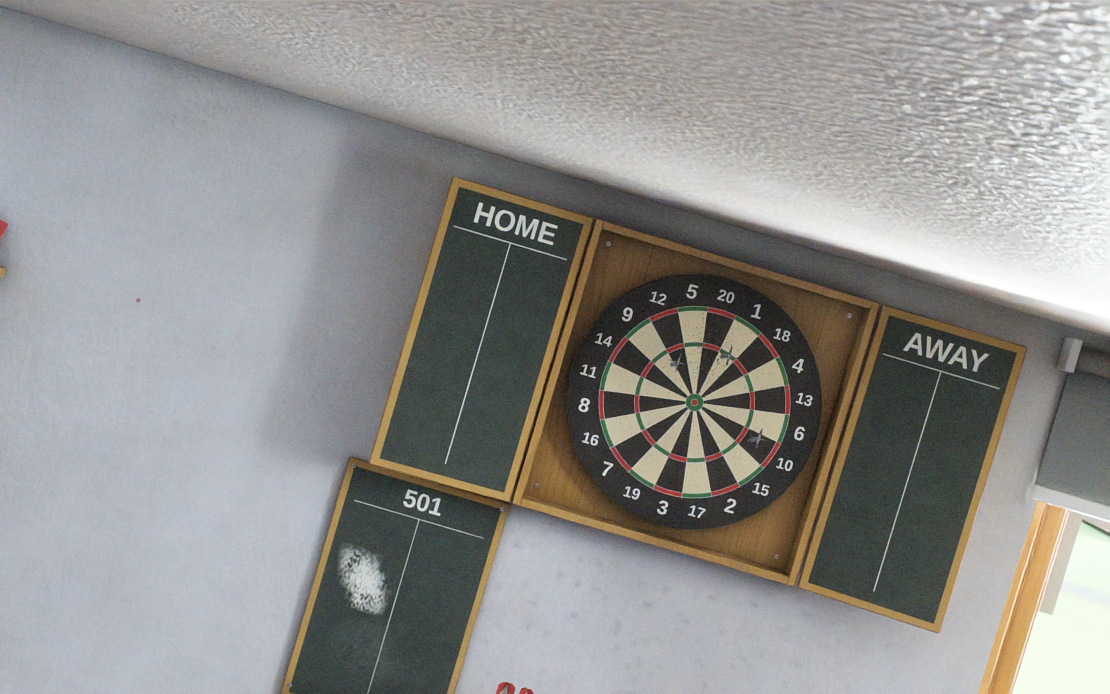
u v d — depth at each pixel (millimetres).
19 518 3632
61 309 3615
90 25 3272
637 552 3649
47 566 3637
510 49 1506
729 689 3664
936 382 3527
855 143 1439
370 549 3631
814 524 3651
